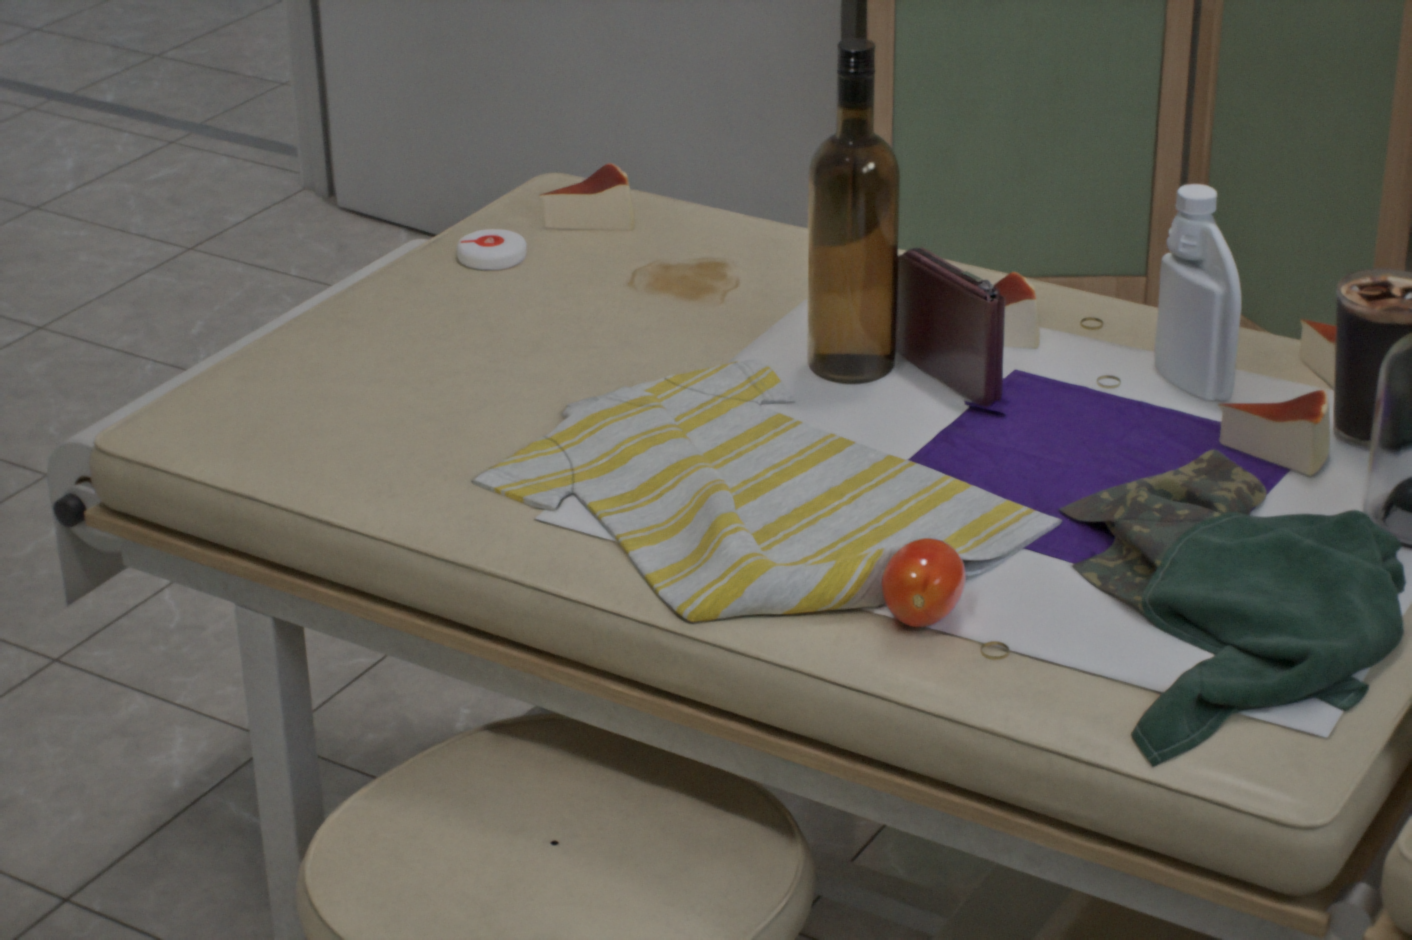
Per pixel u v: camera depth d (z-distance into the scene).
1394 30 3.024
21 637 3.149
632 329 2.291
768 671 1.841
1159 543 1.893
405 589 1.996
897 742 1.801
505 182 4.033
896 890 2.334
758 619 1.871
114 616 3.189
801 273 2.389
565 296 2.352
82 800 2.856
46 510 3.420
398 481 2.056
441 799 1.993
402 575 1.991
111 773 2.900
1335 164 3.180
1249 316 3.416
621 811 1.973
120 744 2.949
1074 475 2.044
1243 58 3.301
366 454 2.095
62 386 3.735
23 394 3.714
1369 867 1.759
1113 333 2.272
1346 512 1.921
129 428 2.141
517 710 2.999
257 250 4.145
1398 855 1.643
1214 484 1.998
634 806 1.979
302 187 4.369
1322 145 3.195
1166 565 1.871
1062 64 3.395
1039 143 3.447
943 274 2.142
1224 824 1.686
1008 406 2.148
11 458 3.547
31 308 3.966
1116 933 2.121
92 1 5.227
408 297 2.355
